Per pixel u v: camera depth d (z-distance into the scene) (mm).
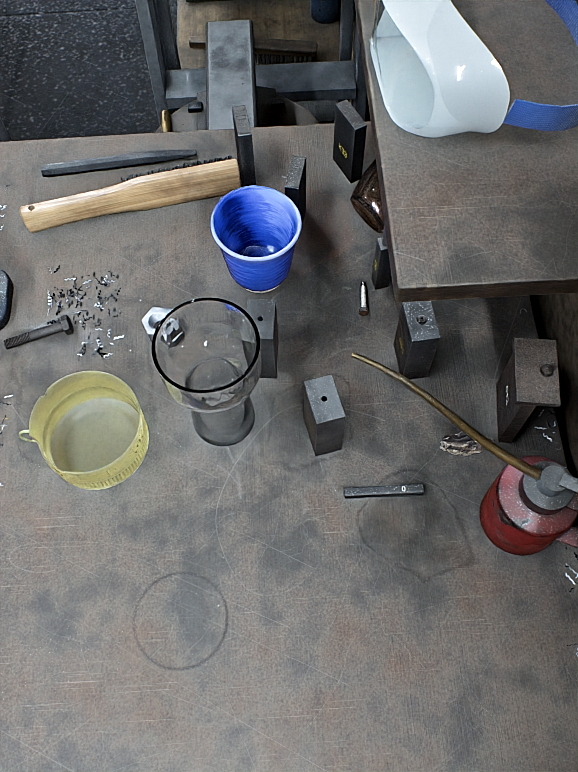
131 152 845
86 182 827
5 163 841
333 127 856
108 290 768
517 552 637
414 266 467
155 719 597
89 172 833
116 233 798
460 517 662
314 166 832
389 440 694
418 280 463
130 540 658
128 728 594
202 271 776
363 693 603
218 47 1110
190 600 636
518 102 465
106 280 773
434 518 662
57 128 2002
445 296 472
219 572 645
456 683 605
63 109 2030
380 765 580
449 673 608
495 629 622
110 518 667
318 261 779
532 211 484
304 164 731
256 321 660
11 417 709
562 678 605
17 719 598
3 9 2204
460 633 621
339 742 588
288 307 756
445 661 612
